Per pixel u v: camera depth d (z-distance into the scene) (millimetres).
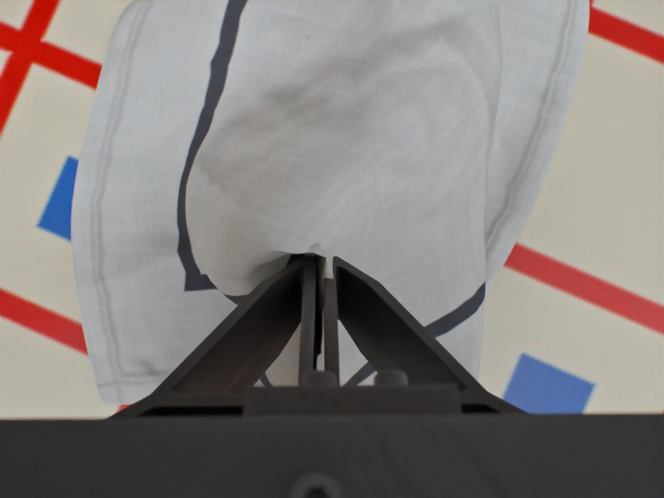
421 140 129
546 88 176
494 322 177
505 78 176
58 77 181
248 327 108
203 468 52
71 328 180
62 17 182
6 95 182
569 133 178
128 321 178
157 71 176
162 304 178
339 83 144
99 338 178
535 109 177
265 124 151
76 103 181
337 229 118
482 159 149
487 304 178
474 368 172
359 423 55
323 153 125
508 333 177
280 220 116
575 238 178
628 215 177
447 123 133
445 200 144
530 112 177
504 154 177
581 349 177
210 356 100
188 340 178
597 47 179
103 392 178
